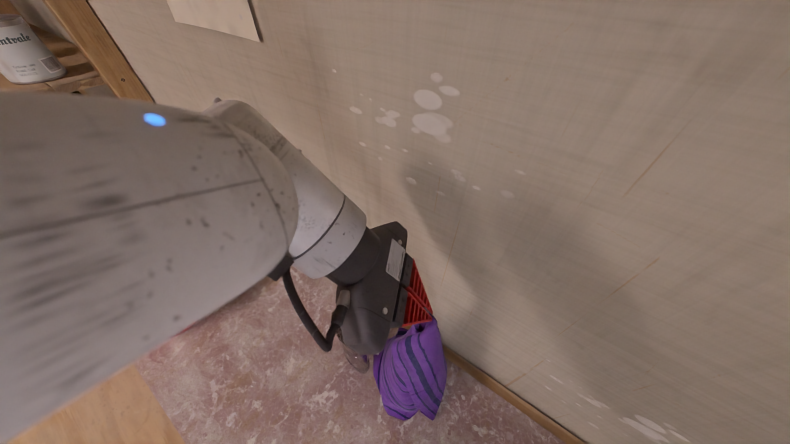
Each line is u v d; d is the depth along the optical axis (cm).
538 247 28.1
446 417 49.6
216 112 15.2
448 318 50.6
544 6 16.6
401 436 47.6
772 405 23.7
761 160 15.3
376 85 27.7
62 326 5.3
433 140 27.7
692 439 31.9
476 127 24.1
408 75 24.9
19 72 62.3
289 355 56.8
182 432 47.9
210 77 48.2
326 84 32.0
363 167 37.6
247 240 8.9
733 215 17.4
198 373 54.4
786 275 17.7
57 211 5.6
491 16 18.5
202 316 7.9
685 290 22.0
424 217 36.3
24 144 5.7
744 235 17.7
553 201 24.0
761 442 26.6
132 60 67.0
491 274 35.3
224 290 8.3
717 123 15.4
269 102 41.7
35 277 5.1
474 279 38.2
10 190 5.2
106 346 5.8
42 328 5.1
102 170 6.4
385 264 25.3
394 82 26.2
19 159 5.5
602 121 18.4
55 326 5.2
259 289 67.6
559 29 16.9
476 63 20.9
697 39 14.0
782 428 24.4
